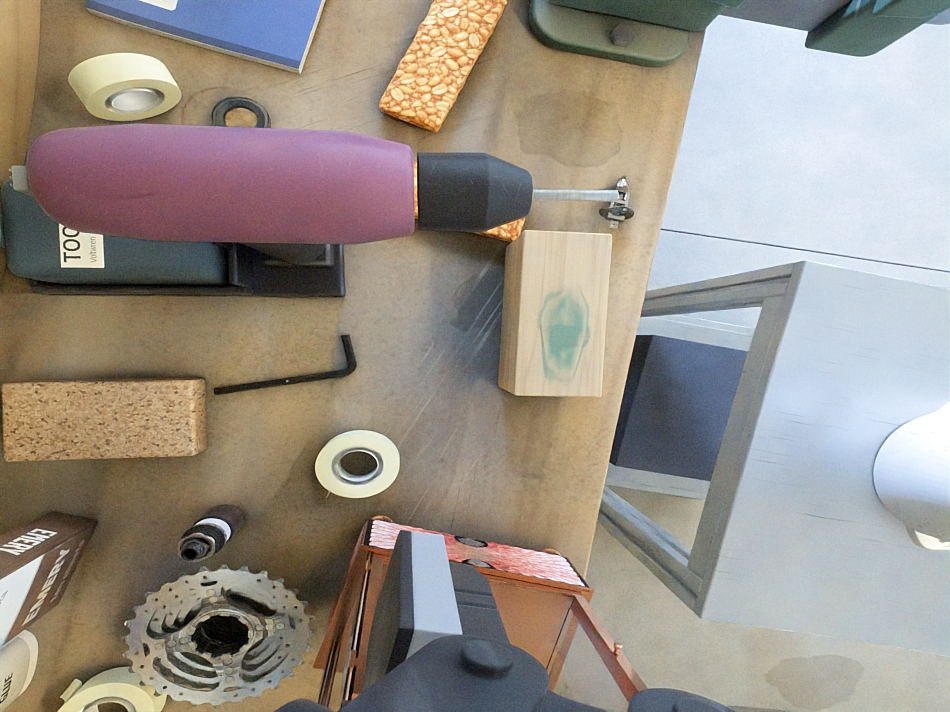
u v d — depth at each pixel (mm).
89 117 425
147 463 439
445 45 434
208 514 420
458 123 454
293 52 431
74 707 421
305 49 433
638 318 476
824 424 608
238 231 260
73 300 429
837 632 618
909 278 1426
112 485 436
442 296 458
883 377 613
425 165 263
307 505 453
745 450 604
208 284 416
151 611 406
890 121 1404
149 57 387
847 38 439
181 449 413
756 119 1368
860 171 1401
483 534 469
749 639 1416
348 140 254
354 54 444
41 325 427
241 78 435
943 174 1424
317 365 449
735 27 1354
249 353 443
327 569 456
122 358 434
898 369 614
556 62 460
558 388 397
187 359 439
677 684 1401
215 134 249
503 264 462
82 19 423
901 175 1413
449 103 437
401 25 447
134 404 408
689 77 473
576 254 395
